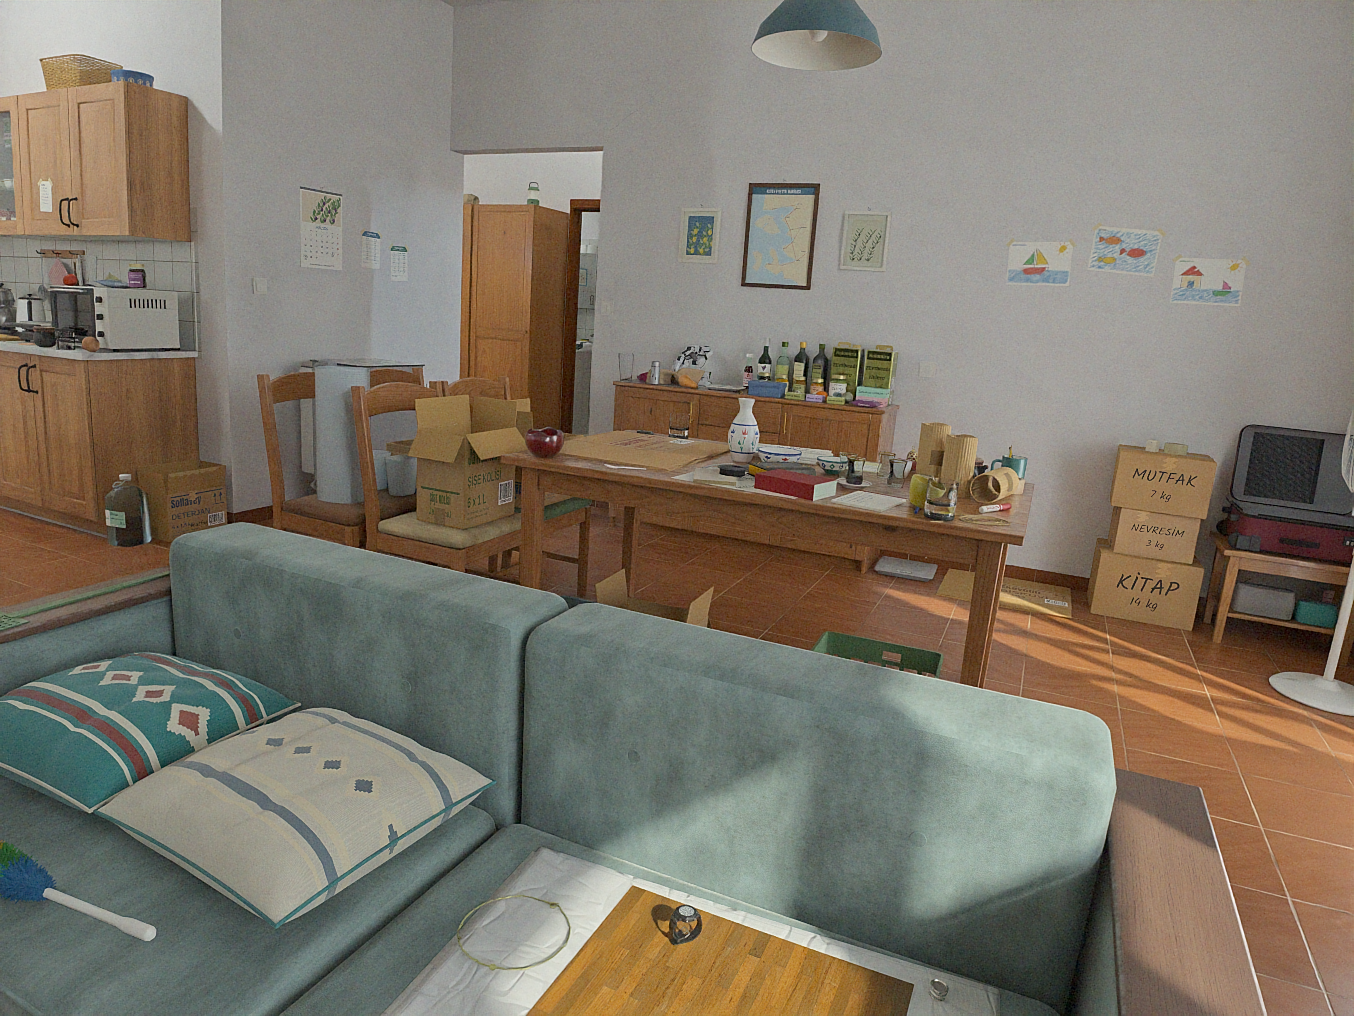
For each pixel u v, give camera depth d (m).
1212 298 3.847
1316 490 3.728
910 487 2.347
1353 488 3.016
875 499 2.405
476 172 7.611
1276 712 2.950
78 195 3.989
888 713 1.109
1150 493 3.783
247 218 4.171
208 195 4.071
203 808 1.096
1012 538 2.126
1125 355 4.041
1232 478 3.844
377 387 3.023
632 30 4.794
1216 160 3.747
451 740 1.409
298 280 4.519
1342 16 3.454
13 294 4.892
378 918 1.122
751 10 4.499
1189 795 1.160
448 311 5.678
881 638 3.447
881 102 4.308
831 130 4.436
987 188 4.171
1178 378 3.962
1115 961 0.846
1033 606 3.956
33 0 4.415
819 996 1.014
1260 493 3.816
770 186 4.605
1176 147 3.804
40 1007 0.920
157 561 3.742
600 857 1.264
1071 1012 1.125
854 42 2.637
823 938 1.117
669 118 4.793
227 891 1.038
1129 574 3.850
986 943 1.080
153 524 4.069
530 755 1.347
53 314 4.026
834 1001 1.007
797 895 1.185
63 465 3.981
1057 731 1.075
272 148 4.235
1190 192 3.812
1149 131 3.838
